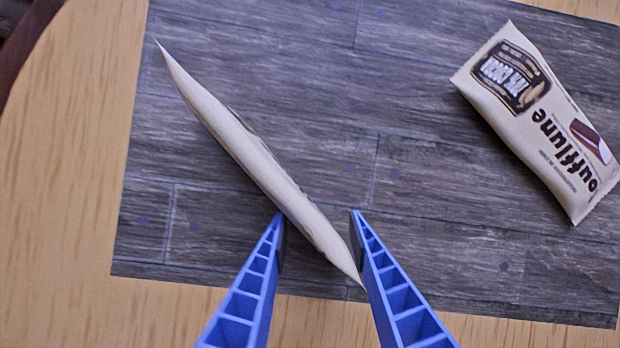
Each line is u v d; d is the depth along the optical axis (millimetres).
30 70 160
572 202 177
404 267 182
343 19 174
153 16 164
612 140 193
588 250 194
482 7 182
